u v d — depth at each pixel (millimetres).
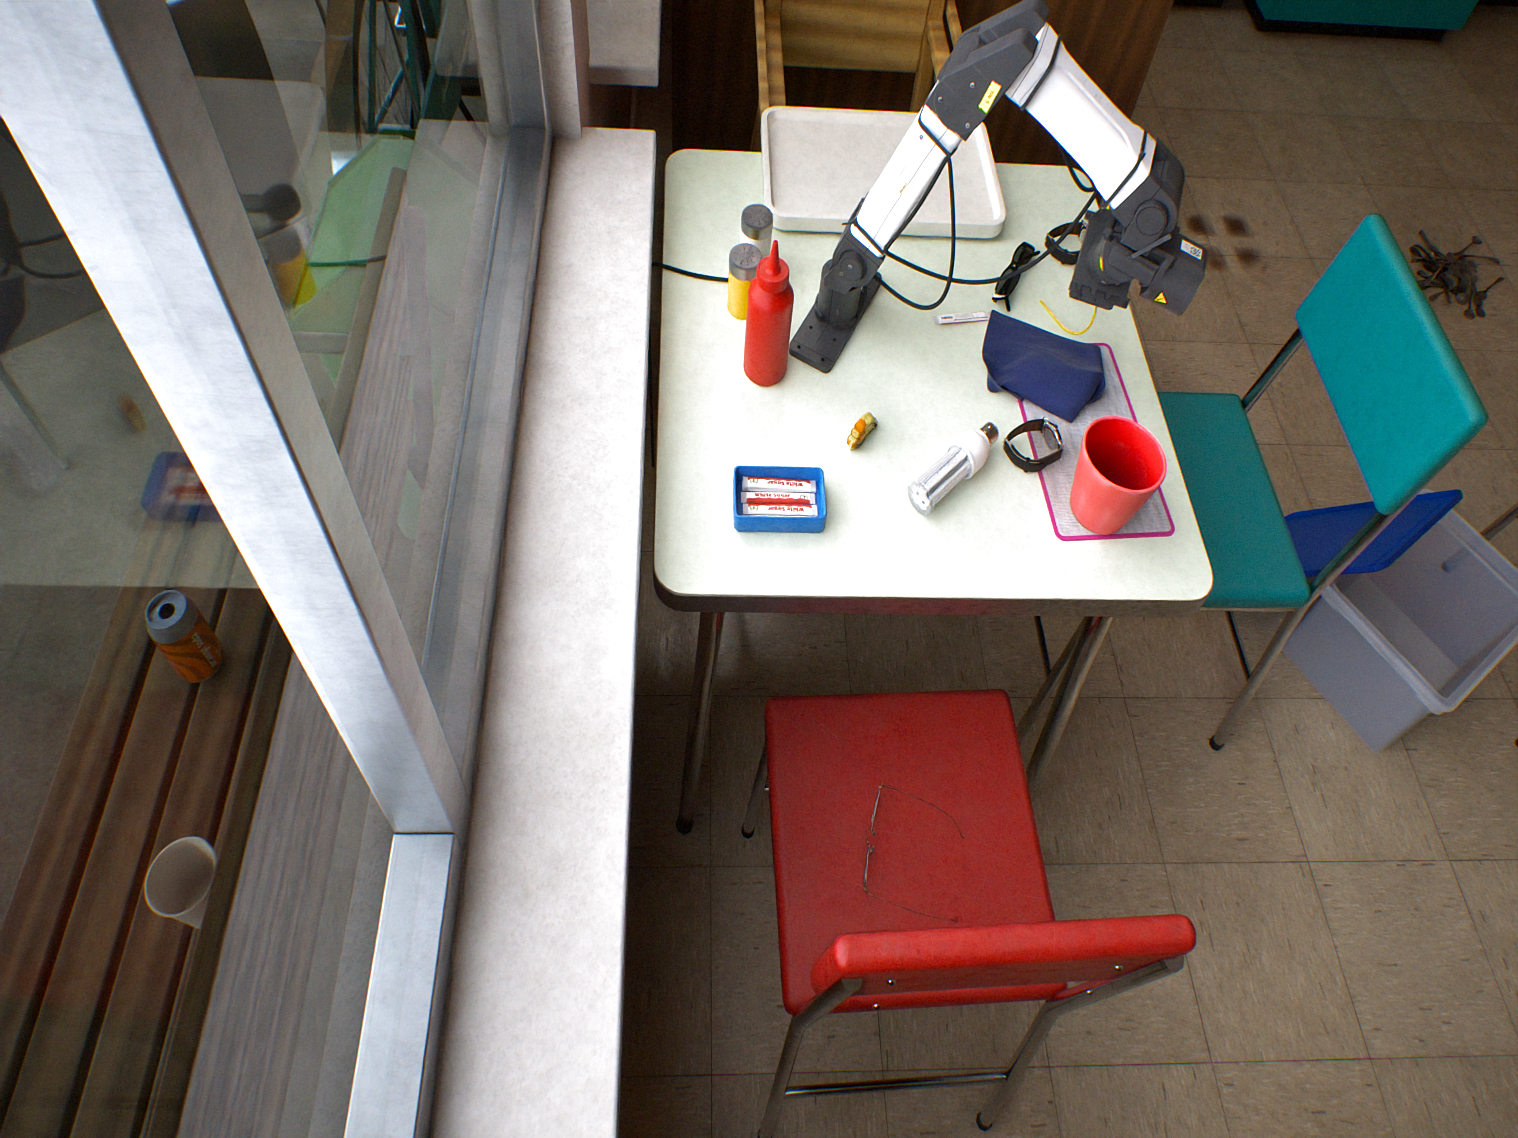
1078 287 1260
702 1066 1593
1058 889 1782
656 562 1187
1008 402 1360
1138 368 1412
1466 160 3035
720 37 1975
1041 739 1623
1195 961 1733
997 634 2049
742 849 1780
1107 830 1846
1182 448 1701
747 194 1549
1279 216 2830
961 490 1276
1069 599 1203
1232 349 2535
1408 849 1868
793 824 1311
